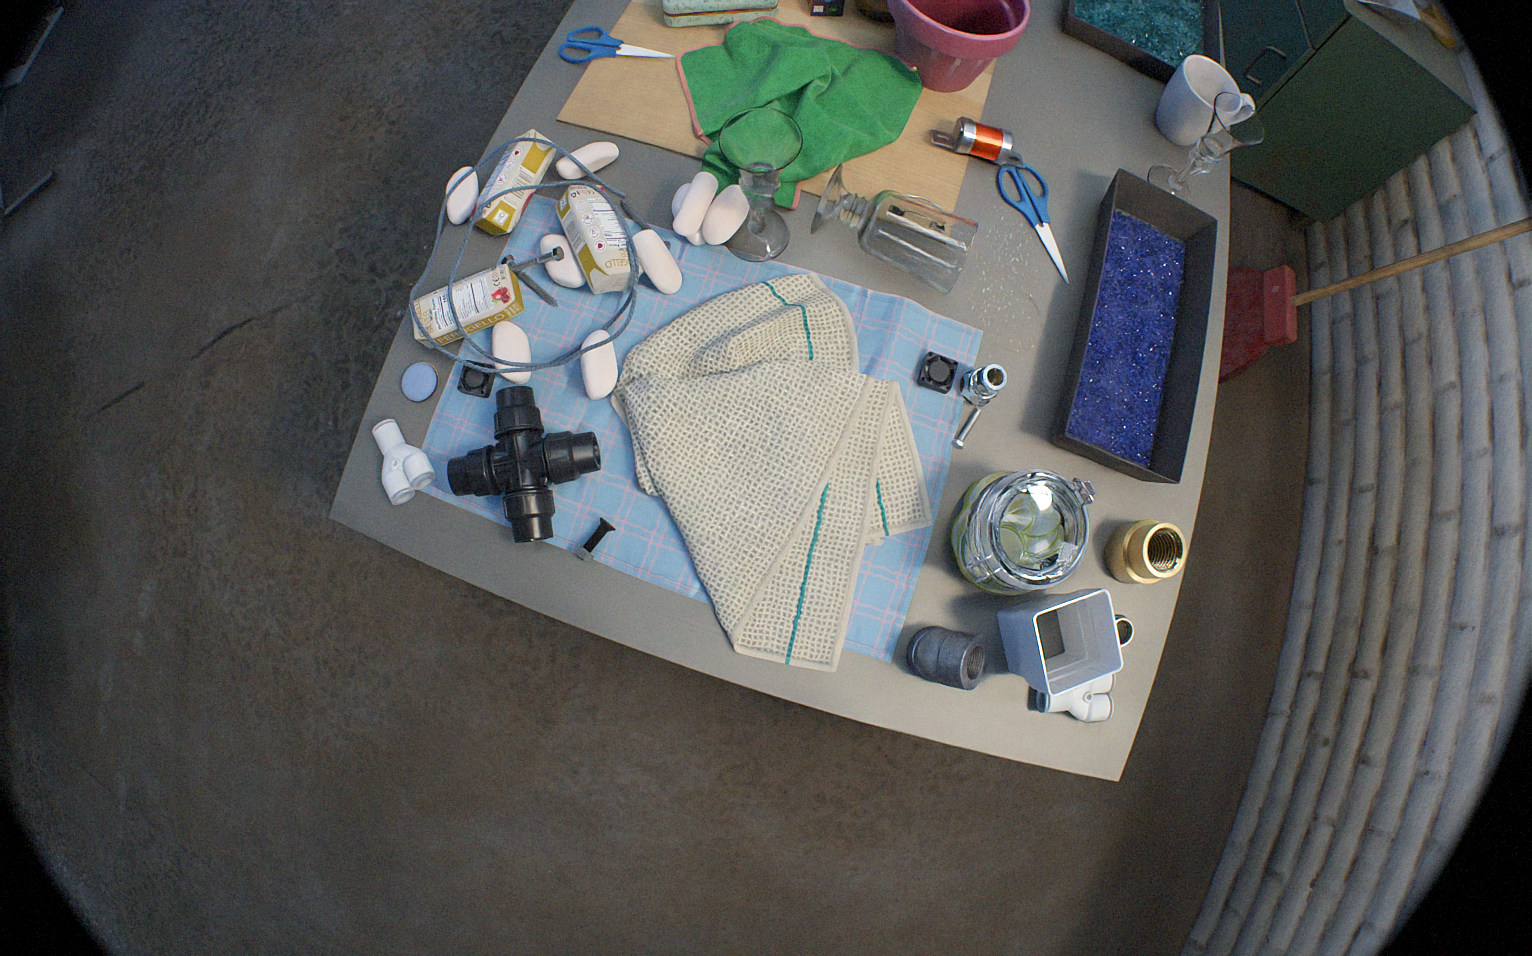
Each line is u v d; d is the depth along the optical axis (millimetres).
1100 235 654
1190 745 1236
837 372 635
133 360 1407
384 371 663
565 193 645
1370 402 1130
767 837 1225
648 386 617
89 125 1572
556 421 651
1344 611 1081
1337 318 1291
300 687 1271
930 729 601
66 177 1536
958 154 695
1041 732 598
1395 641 900
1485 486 745
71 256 1475
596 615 622
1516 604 614
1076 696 580
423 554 631
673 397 619
